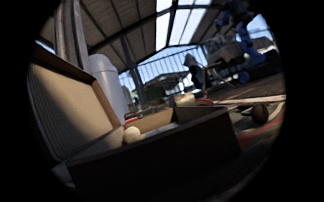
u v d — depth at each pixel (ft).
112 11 16.497
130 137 1.650
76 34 3.172
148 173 0.648
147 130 2.367
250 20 5.052
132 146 0.661
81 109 1.587
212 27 30.896
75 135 1.177
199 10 24.184
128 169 0.645
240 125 1.135
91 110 1.866
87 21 15.558
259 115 0.908
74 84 1.761
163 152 0.669
